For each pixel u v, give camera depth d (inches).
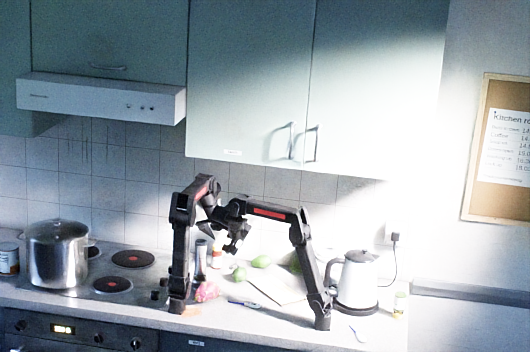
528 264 133.33
